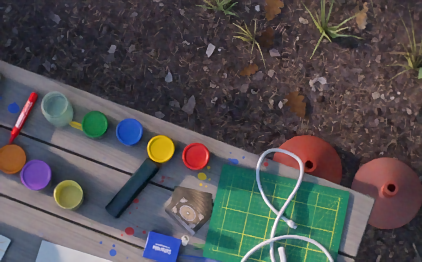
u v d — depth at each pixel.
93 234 2.604
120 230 2.605
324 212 2.607
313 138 3.379
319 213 2.607
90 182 2.631
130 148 2.648
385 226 3.321
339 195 2.616
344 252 2.591
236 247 2.591
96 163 2.641
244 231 2.599
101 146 2.649
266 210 2.610
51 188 2.628
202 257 2.589
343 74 3.448
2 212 2.617
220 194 2.619
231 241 2.594
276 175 2.628
